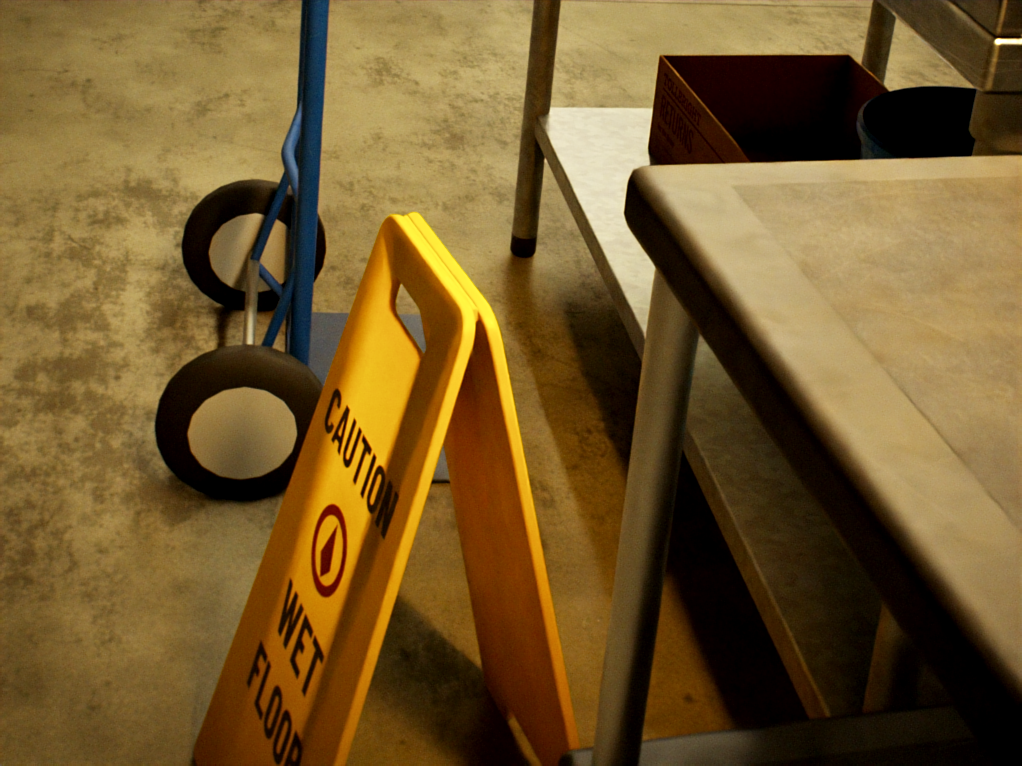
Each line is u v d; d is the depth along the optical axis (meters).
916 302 0.751
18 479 2.055
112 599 1.876
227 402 1.982
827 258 0.782
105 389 2.245
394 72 3.374
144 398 2.234
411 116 3.179
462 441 1.546
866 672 1.514
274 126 3.073
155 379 2.278
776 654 1.899
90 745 1.685
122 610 1.862
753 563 1.640
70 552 1.942
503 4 3.819
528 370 2.389
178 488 2.065
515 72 3.441
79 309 2.424
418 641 1.858
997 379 0.697
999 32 1.065
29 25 3.403
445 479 2.122
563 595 1.951
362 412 1.464
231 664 1.631
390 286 1.459
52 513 2.002
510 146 3.098
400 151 3.028
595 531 2.066
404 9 3.721
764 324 0.720
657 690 1.827
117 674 1.774
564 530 2.062
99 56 3.293
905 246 0.802
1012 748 0.529
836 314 0.734
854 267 0.776
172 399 1.979
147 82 3.200
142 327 2.395
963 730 1.056
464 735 1.739
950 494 0.619
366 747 1.712
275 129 3.061
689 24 3.822
